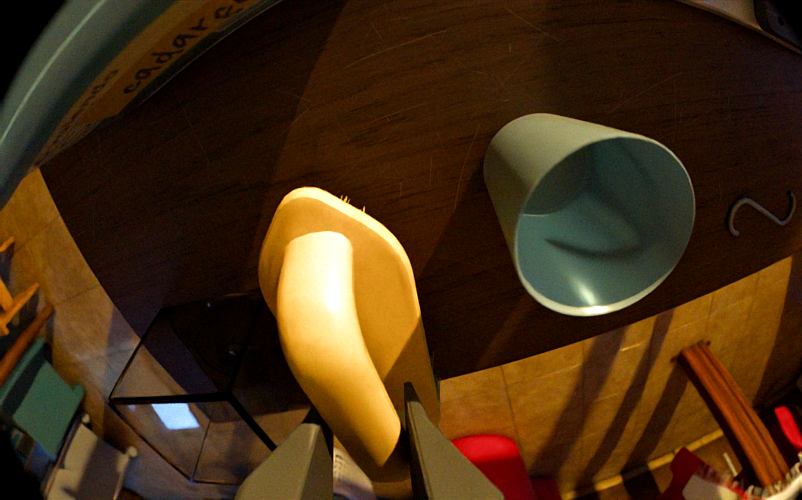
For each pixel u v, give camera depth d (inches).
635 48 5.70
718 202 7.50
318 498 4.78
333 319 4.77
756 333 57.69
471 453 58.14
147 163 6.25
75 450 49.48
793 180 7.22
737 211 7.66
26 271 39.58
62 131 3.04
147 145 6.06
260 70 5.66
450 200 7.19
